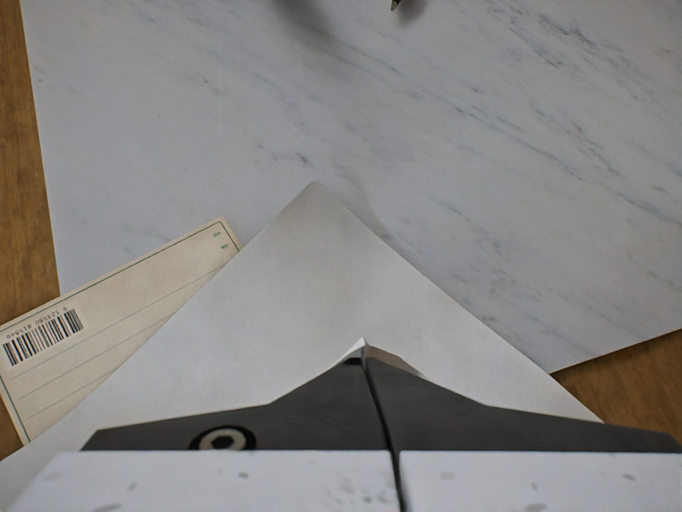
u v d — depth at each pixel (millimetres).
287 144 261
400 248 248
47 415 197
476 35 310
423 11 311
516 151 281
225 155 253
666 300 259
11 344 205
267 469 52
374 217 253
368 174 262
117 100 256
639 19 337
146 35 274
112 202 235
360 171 262
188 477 51
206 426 65
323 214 243
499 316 243
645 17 338
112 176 240
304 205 242
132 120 253
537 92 300
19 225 227
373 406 75
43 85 253
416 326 233
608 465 54
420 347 230
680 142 301
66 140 244
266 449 60
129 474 51
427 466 53
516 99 295
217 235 235
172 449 59
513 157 279
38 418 197
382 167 264
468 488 50
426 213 258
